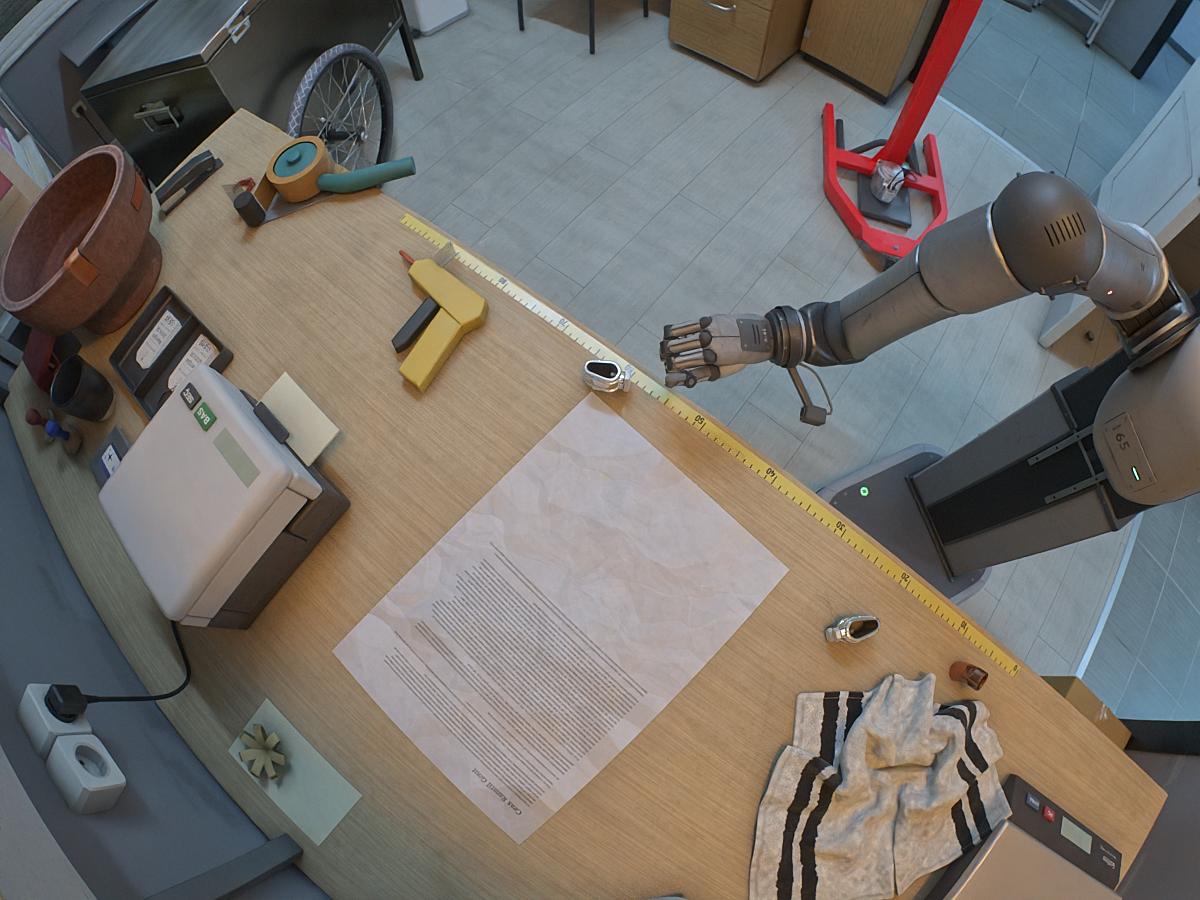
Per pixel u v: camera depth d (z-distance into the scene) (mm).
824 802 555
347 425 702
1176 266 1694
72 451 685
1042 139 2038
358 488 679
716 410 1660
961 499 1154
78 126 1807
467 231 1841
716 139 1951
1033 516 932
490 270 758
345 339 735
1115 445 520
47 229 653
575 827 572
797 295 1763
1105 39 2330
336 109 1601
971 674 571
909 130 1593
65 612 570
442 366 721
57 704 375
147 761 502
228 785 573
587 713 608
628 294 1765
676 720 605
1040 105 2119
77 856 290
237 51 1070
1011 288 366
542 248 1816
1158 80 2402
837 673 615
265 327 744
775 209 1858
